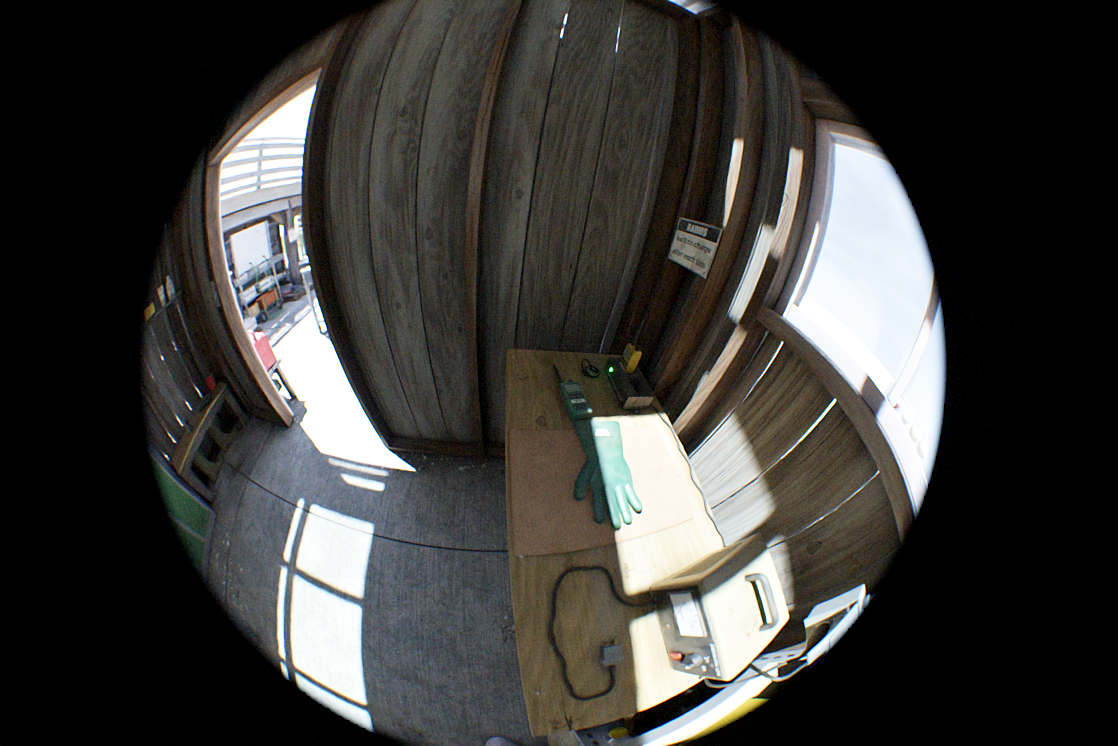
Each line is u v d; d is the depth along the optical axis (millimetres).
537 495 431
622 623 223
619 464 482
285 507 650
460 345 930
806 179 134
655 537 369
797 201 176
